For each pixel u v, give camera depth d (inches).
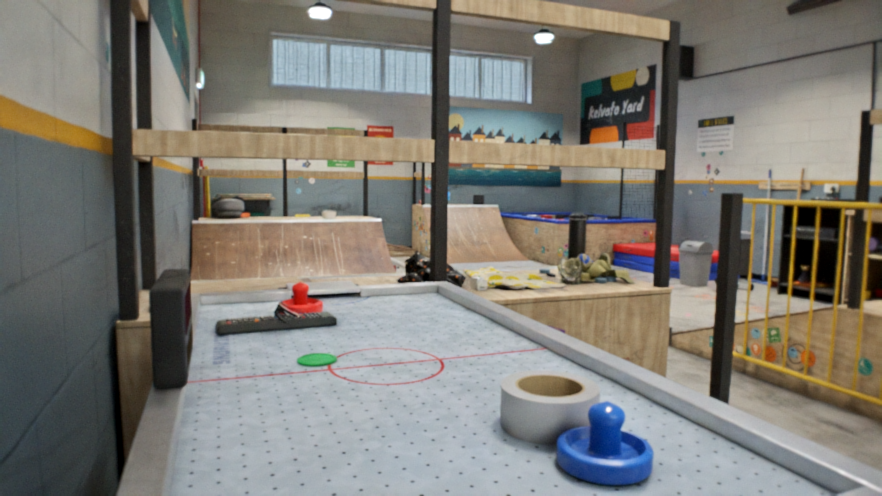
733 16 274.10
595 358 35.28
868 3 213.36
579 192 400.81
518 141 386.44
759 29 260.64
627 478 21.48
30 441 33.99
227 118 322.27
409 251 340.32
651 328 83.25
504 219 361.74
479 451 24.50
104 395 55.88
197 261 201.86
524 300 75.40
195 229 211.04
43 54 38.41
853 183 222.26
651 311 82.94
